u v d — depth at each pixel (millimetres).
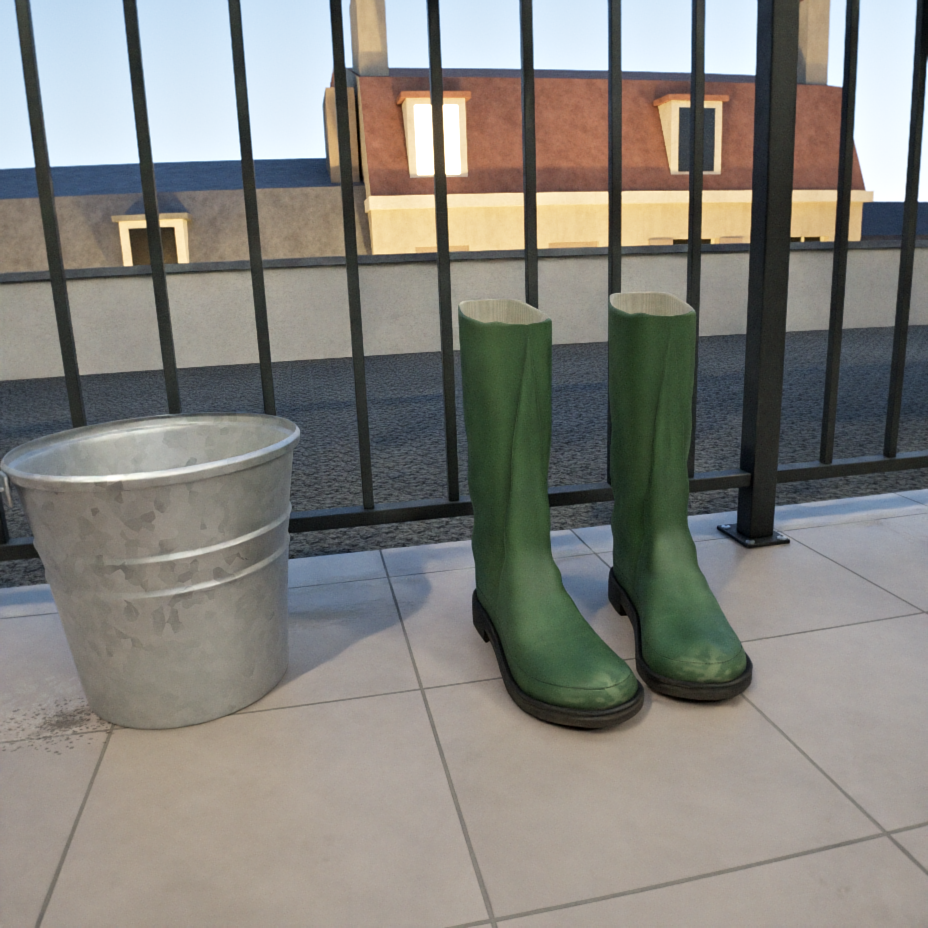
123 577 669
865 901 498
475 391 805
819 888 511
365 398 989
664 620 793
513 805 610
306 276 3535
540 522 801
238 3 854
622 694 695
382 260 3557
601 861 548
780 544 1131
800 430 1845
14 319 3325
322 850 569
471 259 3642
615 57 951
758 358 1077
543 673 725
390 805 615
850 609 916
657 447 833
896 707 714
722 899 508
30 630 942
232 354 3550
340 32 882
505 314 874
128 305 3409
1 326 3320
